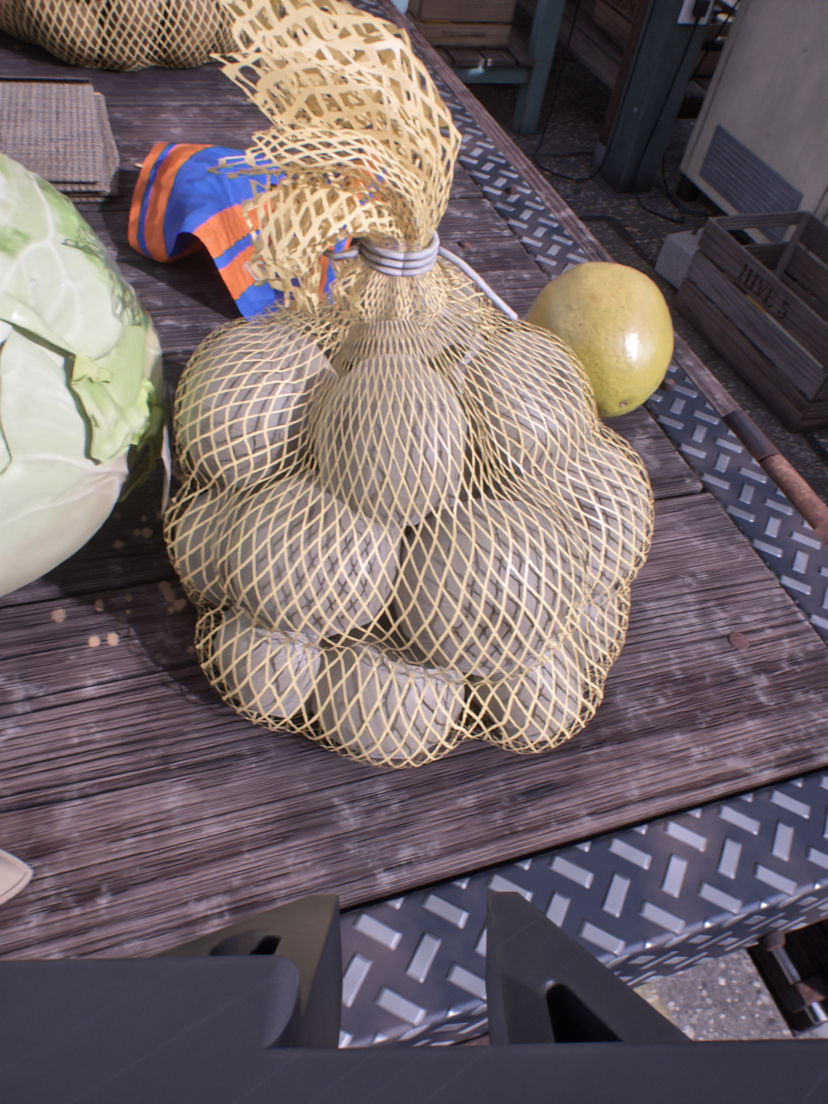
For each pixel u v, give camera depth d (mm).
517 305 591
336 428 286
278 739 353
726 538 466
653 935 321
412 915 314
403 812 339
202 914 304
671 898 331
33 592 385
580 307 463
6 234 273
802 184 2167
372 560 285
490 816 343
